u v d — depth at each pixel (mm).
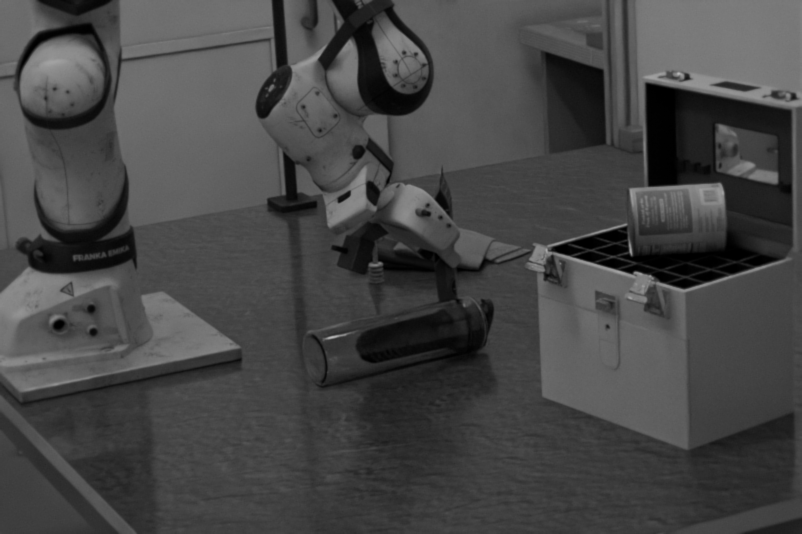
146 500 2370
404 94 2673
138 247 3312
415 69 2676
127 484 2416
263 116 2713
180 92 4115
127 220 2805
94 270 2774
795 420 2483
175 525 2301
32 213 4048
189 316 2920
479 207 3415
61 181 2739
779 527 2288
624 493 2313
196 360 2767
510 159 4437
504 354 2754
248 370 2752
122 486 2412
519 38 4332
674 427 2427
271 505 2337
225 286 3097
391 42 2670
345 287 3060
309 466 2436
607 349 2486
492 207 3411
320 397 2644
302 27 4188
